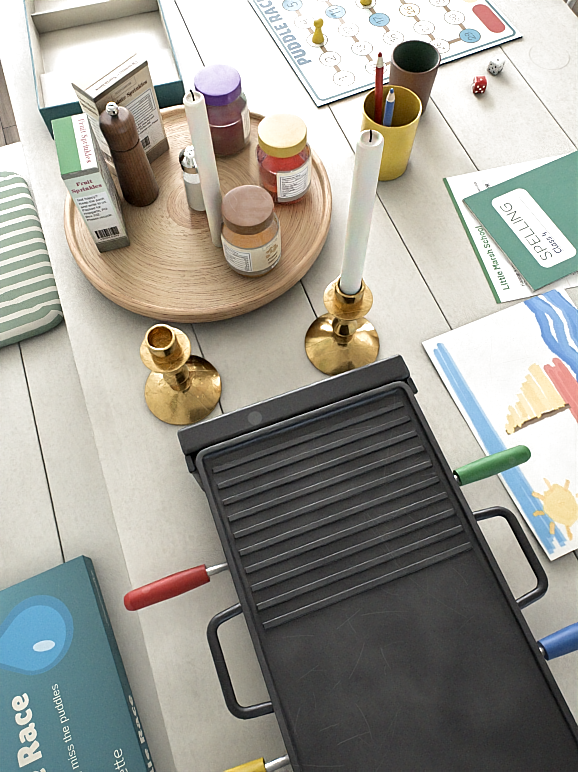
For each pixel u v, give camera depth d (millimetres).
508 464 608
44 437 1002
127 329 739
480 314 738
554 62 915
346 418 572
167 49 893
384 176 816
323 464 551
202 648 591
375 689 478
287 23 957
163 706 571
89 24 964
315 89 896
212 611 605
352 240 525
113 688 811
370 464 551
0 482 972
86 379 712
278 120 701
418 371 708
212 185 647
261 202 653
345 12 965
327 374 708
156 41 945
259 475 550
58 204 821
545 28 946
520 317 729
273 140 689
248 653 588
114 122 664
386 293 753
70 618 848
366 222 503
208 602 608
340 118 876
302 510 535
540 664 476
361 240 524
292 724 469
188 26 963
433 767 456
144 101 728
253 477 549
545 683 475
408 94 768
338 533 526
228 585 615
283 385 704
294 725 469
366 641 492
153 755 813
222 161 804
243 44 944
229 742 558
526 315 730
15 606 856
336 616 501
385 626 497
